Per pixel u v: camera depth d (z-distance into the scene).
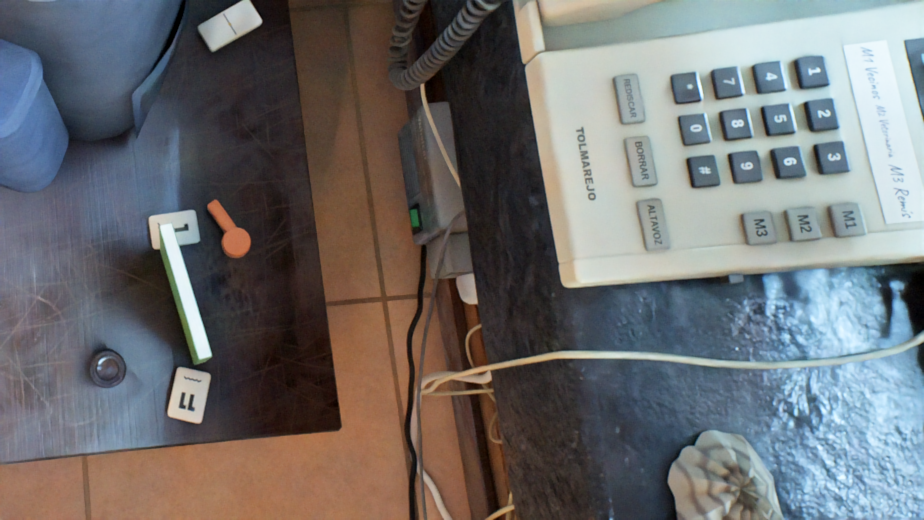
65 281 0.893
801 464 0.578
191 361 0.881
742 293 0.594
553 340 0.608
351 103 1.387
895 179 0.558
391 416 1.312
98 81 0.713
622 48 0.587
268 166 0.912
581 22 0.604
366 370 1.322
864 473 0.578
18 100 0.666
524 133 0.621
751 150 0.566
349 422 1.310
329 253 1.349
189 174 0.911
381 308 1.337
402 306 1.337
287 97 0.924
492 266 0.703
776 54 0.576
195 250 0.898
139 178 0.910
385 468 1.301
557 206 0.585
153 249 0.898
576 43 0.609
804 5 0.596
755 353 0.588
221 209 0.889
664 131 0.577
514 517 1.182
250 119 0.920
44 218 0.903
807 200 0.562
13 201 0.906
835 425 0.582
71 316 0.887
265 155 0.914
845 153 0.560
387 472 1.300
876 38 0.571
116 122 0.822
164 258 0.841
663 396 0.584
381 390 1.318
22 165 0.746
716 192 0.568
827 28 0.575
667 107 0.578
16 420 0.871
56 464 1.300
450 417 1.312
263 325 0.886
